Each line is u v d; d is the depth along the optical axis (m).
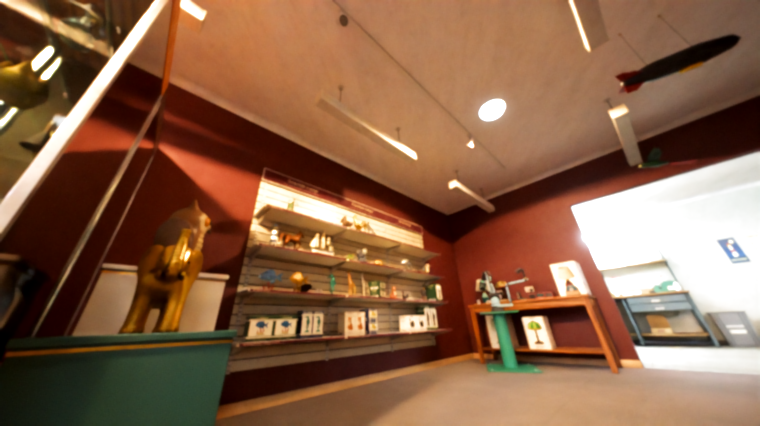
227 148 2.316
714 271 4.456
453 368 3.069
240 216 2.177
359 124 2.284
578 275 2.970
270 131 2.728
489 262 4.135
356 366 2.436
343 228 2.591
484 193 4.392
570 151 3.387
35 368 0.509
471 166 3.619
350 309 2.613
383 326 2.841
